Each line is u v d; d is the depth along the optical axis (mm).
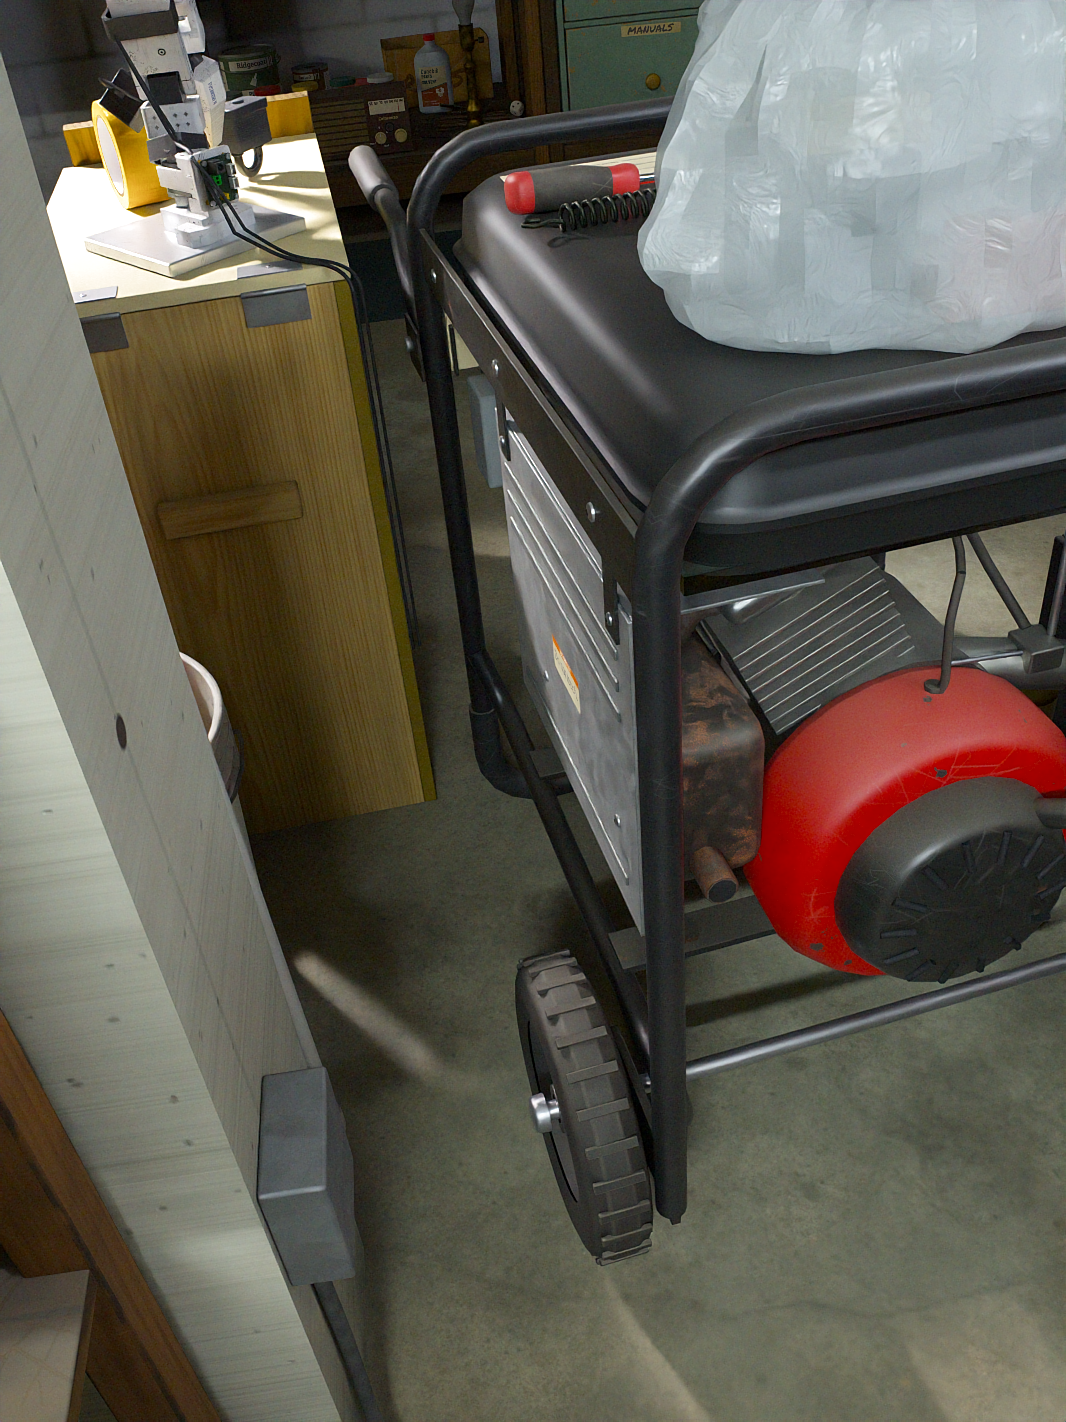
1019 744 909
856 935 936
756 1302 1033
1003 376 616
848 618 929
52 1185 592
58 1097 621
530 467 939
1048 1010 1238
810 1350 998
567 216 938
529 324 890
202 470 1251
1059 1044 1206
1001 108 612
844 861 923
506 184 930
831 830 909
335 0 3698
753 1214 1095
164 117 1174
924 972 955
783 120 620
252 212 1232
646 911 784
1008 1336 993
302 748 1475
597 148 3284
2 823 515
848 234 640
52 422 529
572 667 955
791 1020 1255
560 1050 956
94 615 552
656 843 740
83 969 570
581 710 958
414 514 2142
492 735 1456
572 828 1501
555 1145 1150
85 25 3652
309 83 3487
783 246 648
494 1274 1071
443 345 1180
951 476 686
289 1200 706
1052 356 620
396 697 1458
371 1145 1181
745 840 938
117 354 1167
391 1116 1205
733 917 1127
